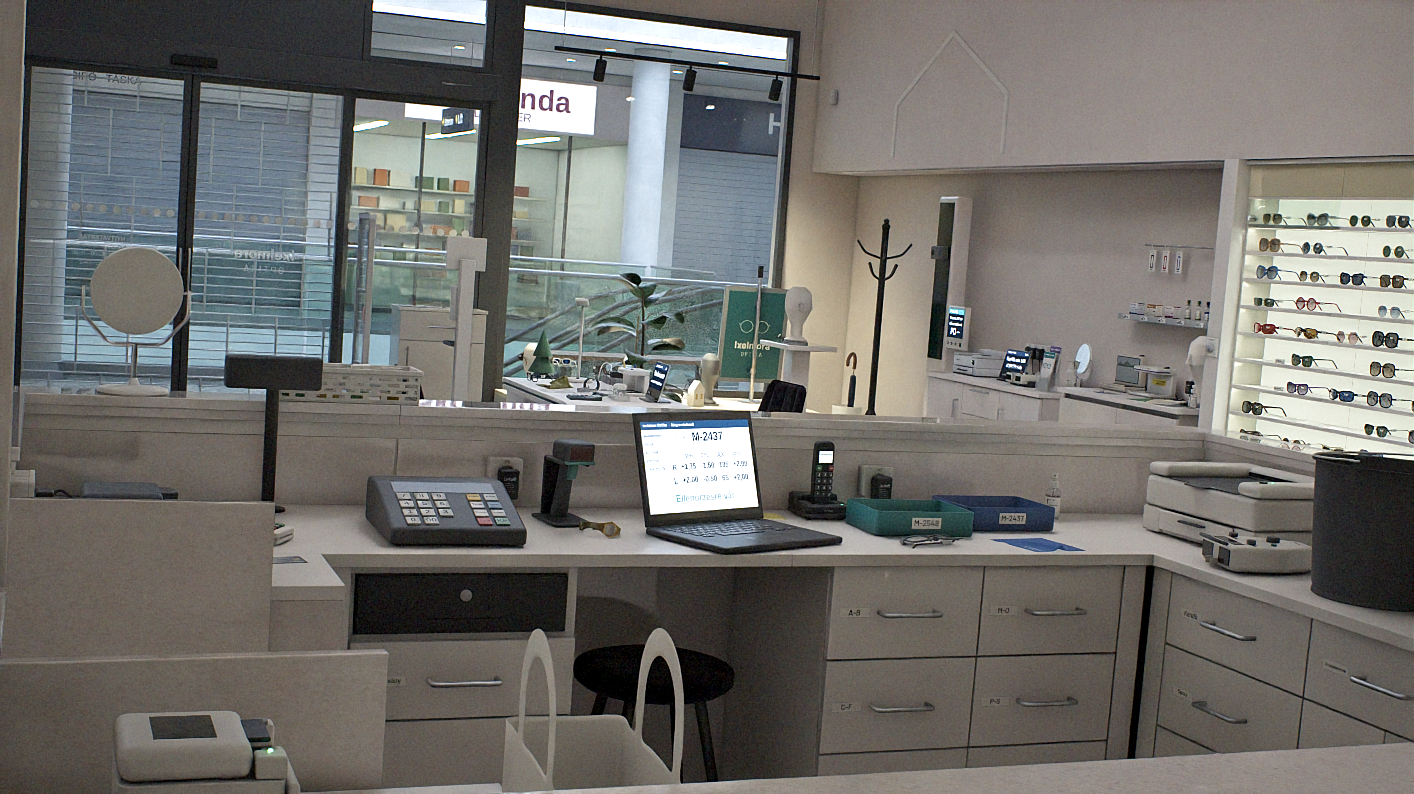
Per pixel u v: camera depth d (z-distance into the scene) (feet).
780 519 12.313
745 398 38.630
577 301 27.595
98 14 32.661
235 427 11.221
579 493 12.160
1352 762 4.477
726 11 37.469
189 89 33.287
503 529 10.418
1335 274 23.848
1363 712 10.099
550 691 4.022
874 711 11.356
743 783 3.940
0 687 5.356
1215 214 27.190
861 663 11.276
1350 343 22.832
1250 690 11.049
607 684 11.190
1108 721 12.094
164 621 8.581
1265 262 25.026
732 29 37.466
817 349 32.436
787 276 38.763
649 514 11.255
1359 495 10.471
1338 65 22.969
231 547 8.651
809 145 38.580
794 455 12.751
